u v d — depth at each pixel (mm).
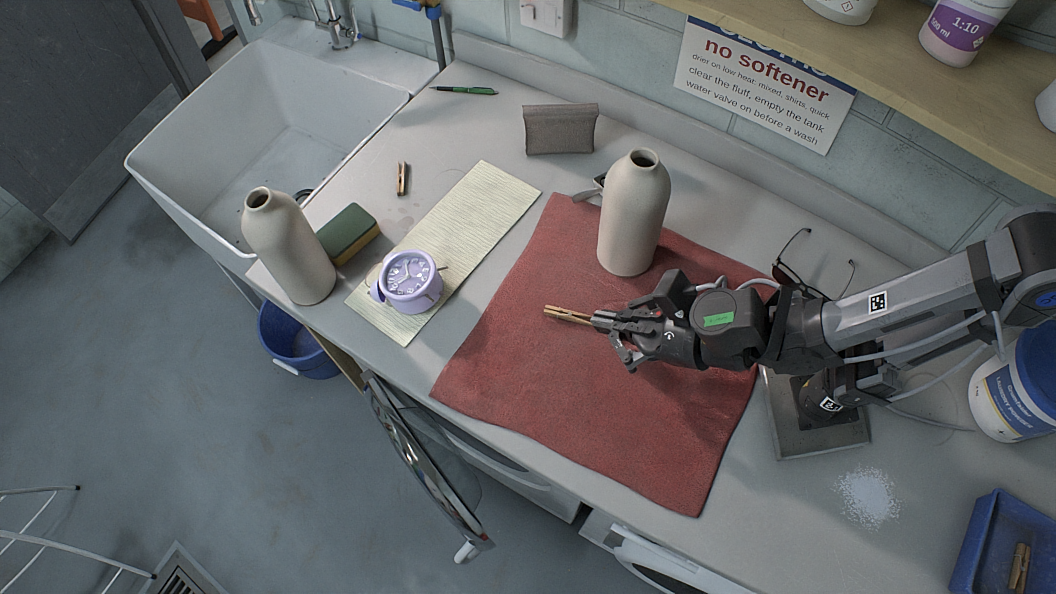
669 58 876
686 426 756
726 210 934
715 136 930
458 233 919
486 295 866
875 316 502
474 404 779
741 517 693
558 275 876
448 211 941
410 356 820
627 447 745
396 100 1191
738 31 518
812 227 915
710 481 717
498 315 845
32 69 1617
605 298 856
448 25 1094
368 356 821
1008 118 450
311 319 852
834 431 722
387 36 1225
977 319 435
